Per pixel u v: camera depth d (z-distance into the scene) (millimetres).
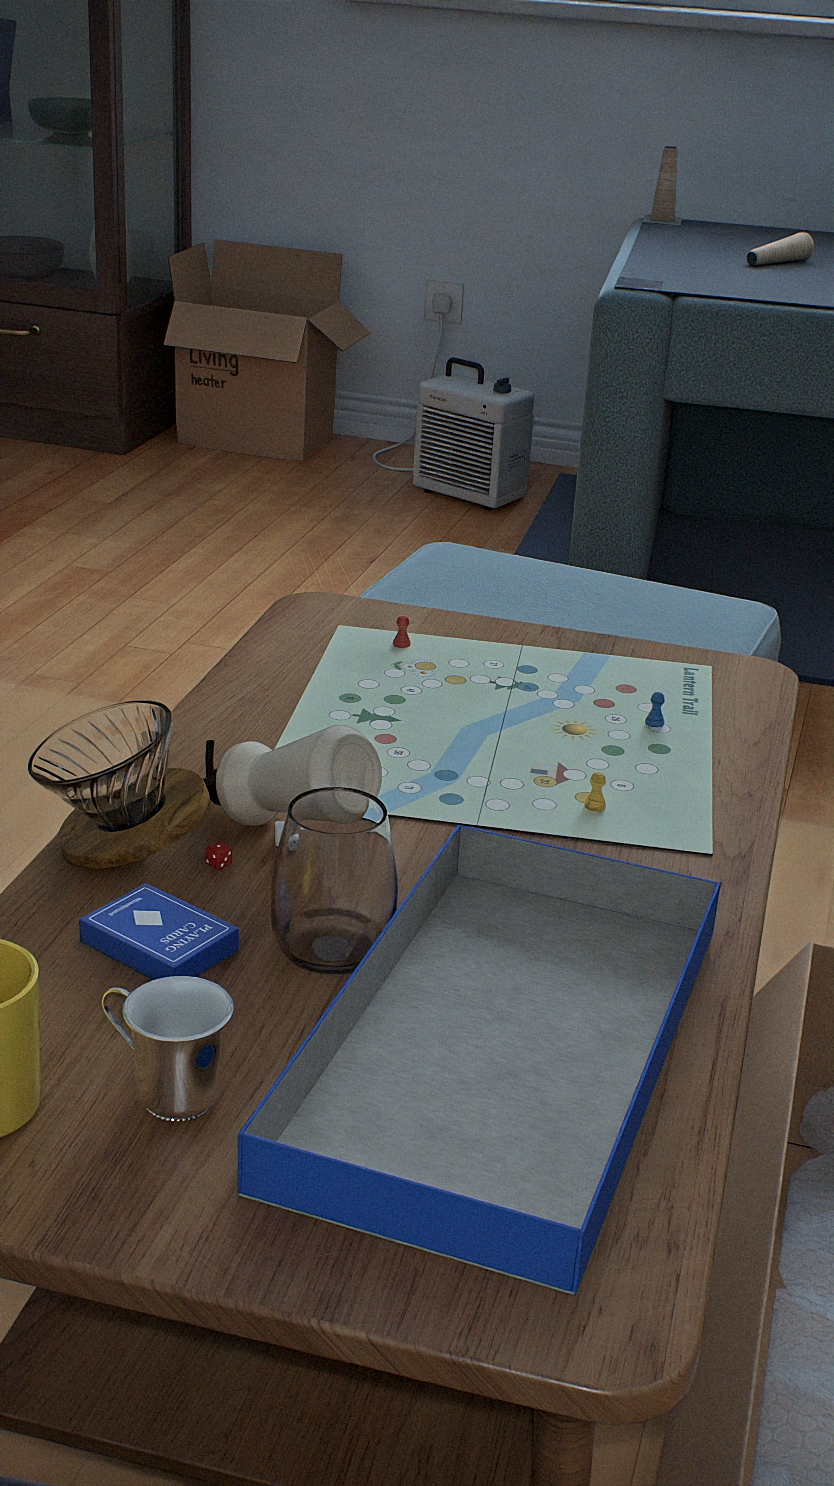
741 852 1373
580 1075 1096
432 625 1761
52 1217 958
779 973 1749
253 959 1198
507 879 1297
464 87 3479
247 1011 1143
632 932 1252
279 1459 1127
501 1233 925
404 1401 1176
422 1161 1014
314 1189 959
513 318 3648
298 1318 902
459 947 1222
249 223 3728
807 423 3288
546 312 3622
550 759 1497
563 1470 993
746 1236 1381
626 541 2809
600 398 2717
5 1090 998
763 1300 1277
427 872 1229
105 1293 928
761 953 2031
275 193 3684
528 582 2155
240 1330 914
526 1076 1092
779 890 2164
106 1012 1049
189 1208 971
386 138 3567
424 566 2186
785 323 2622
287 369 3571
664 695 1632
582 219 3521
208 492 3440
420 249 3644
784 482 3346
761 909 1296
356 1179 945
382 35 3482
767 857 1368
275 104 3603
